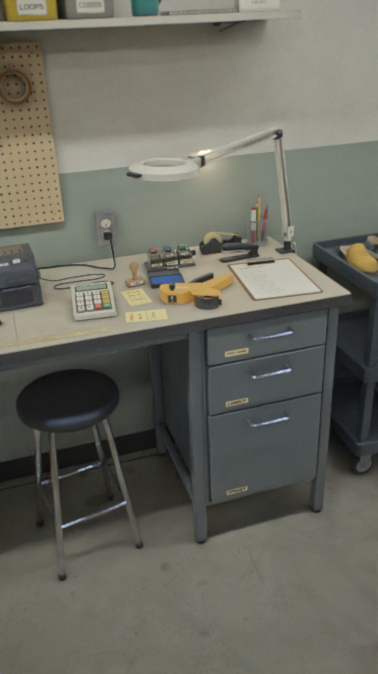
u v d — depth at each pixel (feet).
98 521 7.652
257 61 7.018
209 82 6.956
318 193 7.964
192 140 7.178
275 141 6.665
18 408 6.324
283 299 6.177
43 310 6.159
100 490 8.155
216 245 7.387
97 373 6.853
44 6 5.467
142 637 6.201
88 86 6.593
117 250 7.471
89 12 5.593
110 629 6.296
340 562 6.946
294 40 7.044
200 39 6.733
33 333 5.710
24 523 7.673
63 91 6.540
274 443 6.838
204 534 7.210
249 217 7.665
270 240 7.800
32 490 8.207
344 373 9.412
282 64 7.118
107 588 6.749
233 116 7.203
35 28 5.496
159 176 5.421
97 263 7.297
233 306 6.073
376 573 6.794
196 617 6.382
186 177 5.501
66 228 7.169
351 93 7.523
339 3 7.021
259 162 7.539
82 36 6.374
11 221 6.873
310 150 7.675
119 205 7.241
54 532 7.517
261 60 7.027
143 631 6.261
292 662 5.906
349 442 8.020
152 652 6.052
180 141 7.140
